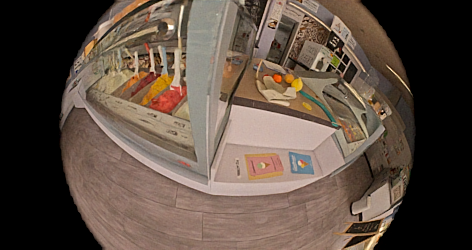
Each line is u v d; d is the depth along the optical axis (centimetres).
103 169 58.2
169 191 82.8
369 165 178.0
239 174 51.5
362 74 222.8
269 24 179.5
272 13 152.3
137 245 28.4
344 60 228.9
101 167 57.4
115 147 83.8
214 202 88.4
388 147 109.6
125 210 48.6
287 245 64.1
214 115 17.9
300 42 228.2
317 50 163.5
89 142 58.6
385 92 110.8
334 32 111.6
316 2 79.3
